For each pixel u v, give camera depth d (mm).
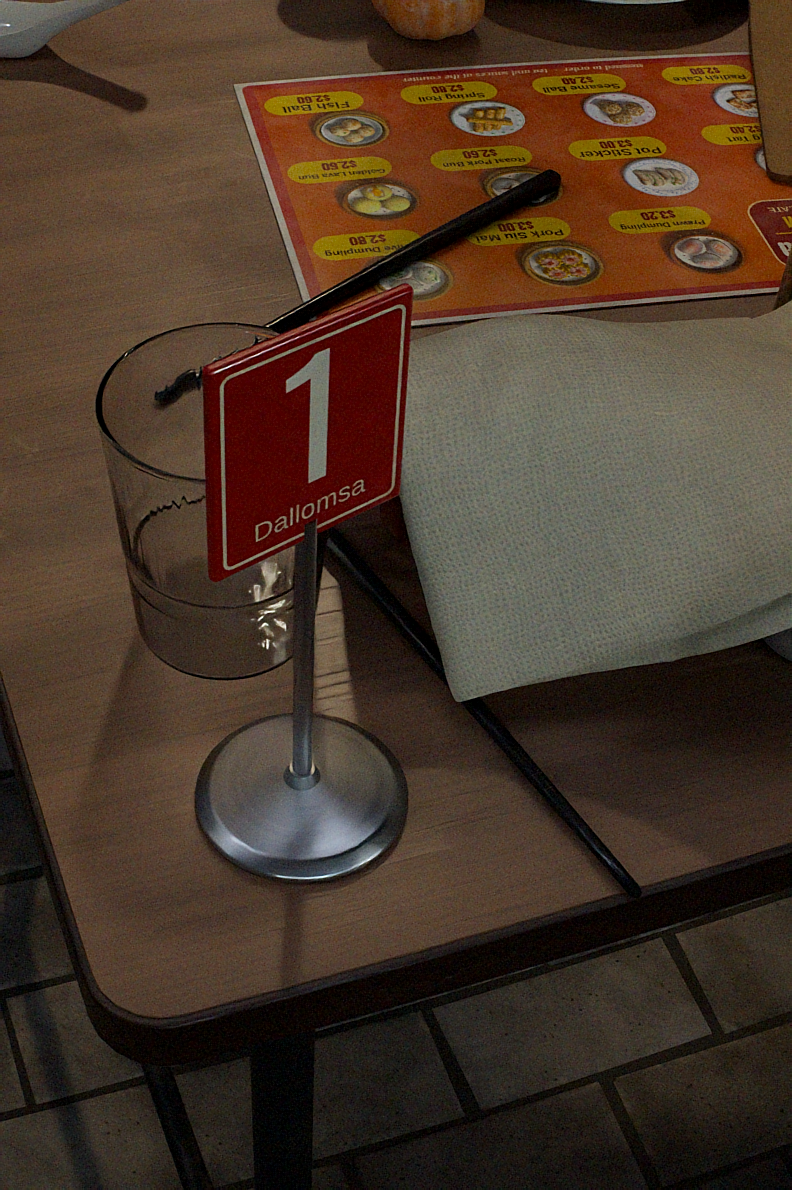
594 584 618
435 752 630
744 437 621
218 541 503
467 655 627
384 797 606
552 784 616
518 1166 1336
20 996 1415
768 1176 1336
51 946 1447
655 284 818
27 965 1434
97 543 690
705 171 886
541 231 842
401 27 942
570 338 643
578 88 934
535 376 628
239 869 593
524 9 993
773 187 880
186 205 844
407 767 625
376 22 974
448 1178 1327
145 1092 1362
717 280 823
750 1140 1360
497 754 631
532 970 1460
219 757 614
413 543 624
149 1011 554
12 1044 1386
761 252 841
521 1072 1394
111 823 602
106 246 820
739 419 626
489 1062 1399
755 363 664
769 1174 1338
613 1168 1339
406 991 584
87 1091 1363
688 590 608
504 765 628
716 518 610
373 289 804
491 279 814
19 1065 1374
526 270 820
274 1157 743
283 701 642
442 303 800
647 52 968
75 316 784
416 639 656
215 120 897
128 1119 1346
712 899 613
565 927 591
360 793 605
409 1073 1388
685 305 811
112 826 601
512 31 975
